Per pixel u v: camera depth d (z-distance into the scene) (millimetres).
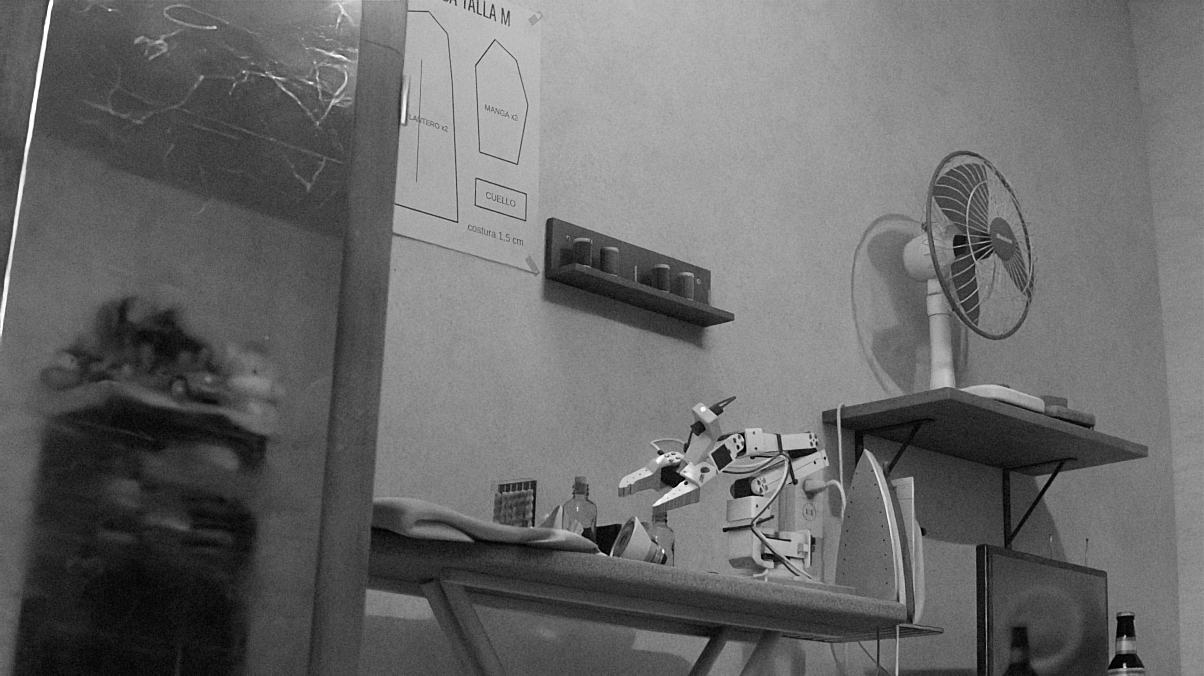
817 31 3018
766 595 1943
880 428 2706
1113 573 3121
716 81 2799
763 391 2639
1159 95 3711
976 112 3272
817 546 2609
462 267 2343
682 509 2454
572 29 2625
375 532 1750
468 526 1752
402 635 2095
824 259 2833
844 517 2379
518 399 2330
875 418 2655
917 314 2951
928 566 2766
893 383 2850
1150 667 3118
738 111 2810
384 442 2173
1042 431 2691
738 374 2616
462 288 2332
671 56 2748
